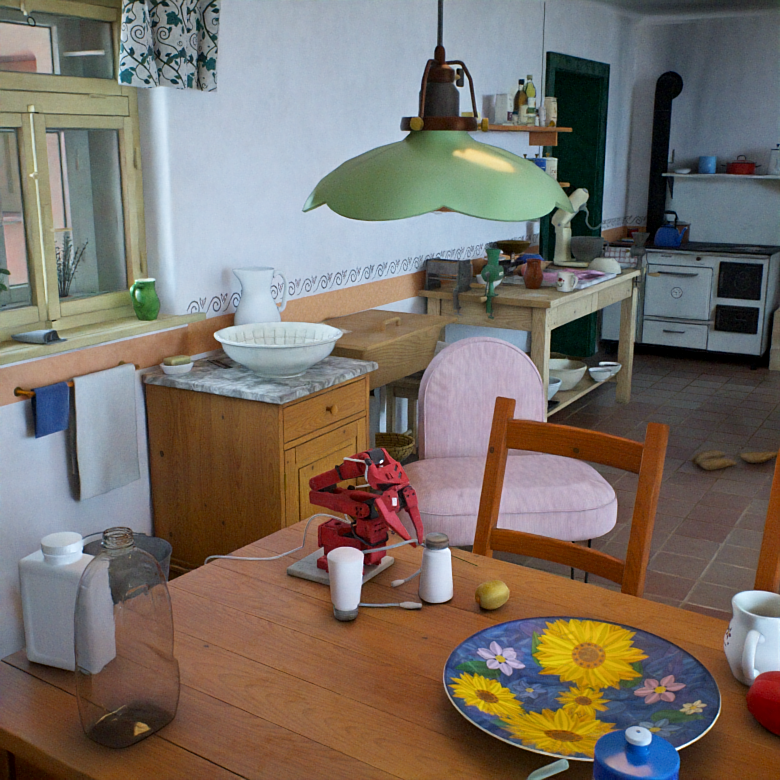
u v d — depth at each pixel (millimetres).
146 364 3320
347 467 1678
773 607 1419
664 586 3504
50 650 1422
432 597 1626
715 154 7205
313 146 3987
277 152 3790
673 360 7151
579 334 7221
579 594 1669
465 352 3626
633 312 5831
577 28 6283
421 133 957
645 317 7114
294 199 3921
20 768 1365
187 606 1620
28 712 1318
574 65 6256
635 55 7328
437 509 3161
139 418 3325
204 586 1693
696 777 1189
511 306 4709
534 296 4700
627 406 5897
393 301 4698
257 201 3722
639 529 2018
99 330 3144
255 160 3682
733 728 1289
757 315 6709
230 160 3560
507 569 1766
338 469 1692
